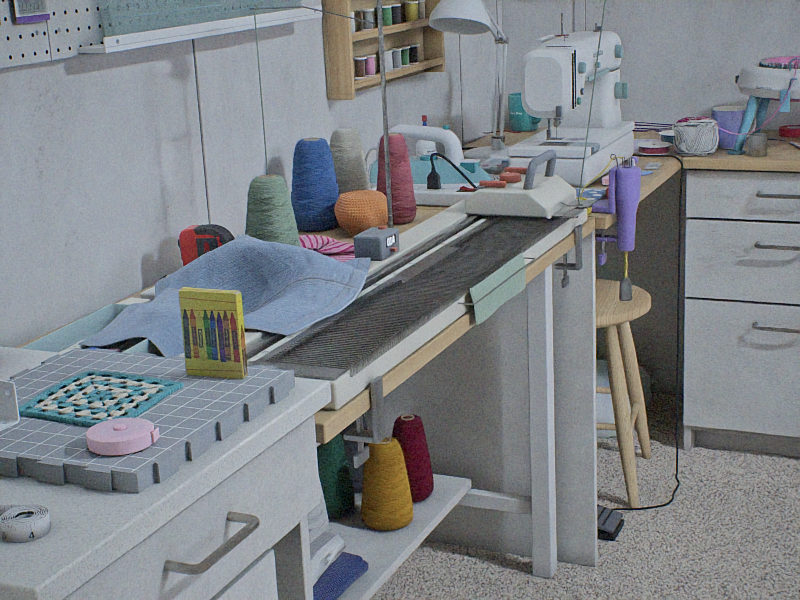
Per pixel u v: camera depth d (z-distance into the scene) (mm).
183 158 2212
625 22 3442
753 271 3036
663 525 2847
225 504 1295
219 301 1386
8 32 1772
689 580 2602
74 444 1243
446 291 1845
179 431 1263
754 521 2855
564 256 2365
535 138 2834
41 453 1226
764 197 2943
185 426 1275
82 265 1984
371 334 1664
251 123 2408
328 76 2656
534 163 2252
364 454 1630
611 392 2912
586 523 2658
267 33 2439
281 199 2065
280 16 2337
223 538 1296
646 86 3464
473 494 2669
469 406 2696
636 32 3437
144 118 2103
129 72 2059
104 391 1370
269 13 2302
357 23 2754
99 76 1991
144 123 2104
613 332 2892
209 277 1956
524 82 2688
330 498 2515
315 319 1720
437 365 2700
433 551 2786
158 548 1192
